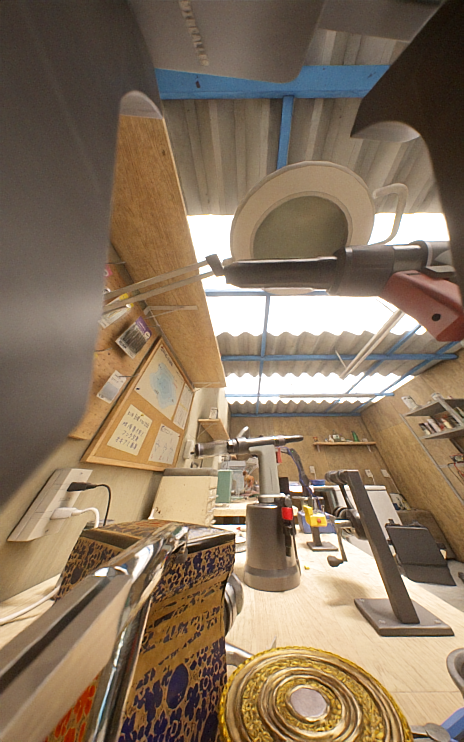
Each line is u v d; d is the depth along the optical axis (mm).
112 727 51
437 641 220
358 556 470
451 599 1516
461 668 118
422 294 77
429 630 230
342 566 416
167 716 101
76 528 437
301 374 2756
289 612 271
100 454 493
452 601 1491
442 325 68
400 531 2005
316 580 358
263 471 490
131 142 392
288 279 113
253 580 338
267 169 913
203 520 668
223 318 1845
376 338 1468
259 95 718
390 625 234
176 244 561
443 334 69
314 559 454
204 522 664
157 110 54
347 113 806
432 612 269
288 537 358
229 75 55
